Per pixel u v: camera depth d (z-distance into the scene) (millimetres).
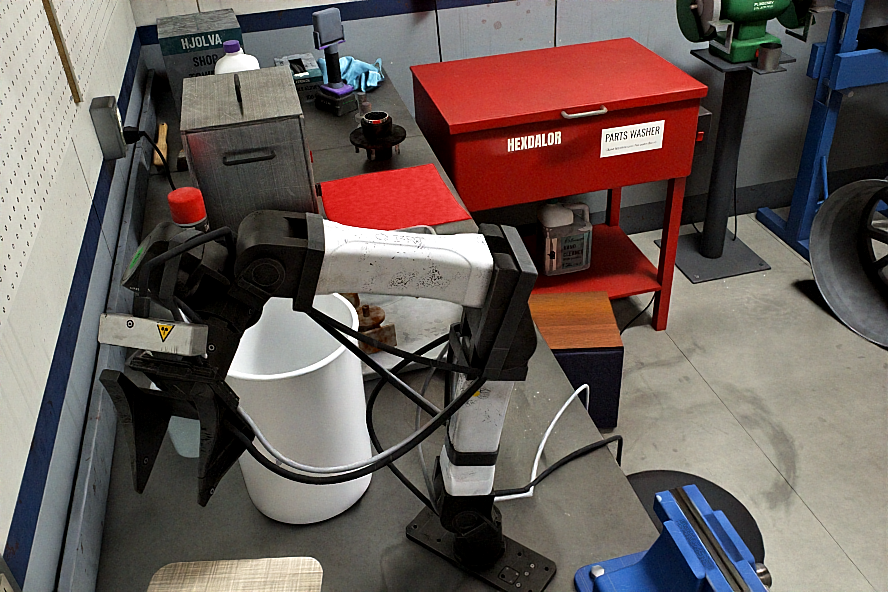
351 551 1066
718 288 3084
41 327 1098
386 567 1042
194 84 1827
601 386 2357
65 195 1342
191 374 697
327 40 2258
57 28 1412
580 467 1168
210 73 2330
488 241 815
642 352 2788
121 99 2031
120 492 1175
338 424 1034
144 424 740
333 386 999
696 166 3346
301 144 1678
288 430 1001
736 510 1710
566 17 2860
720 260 3225
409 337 1443
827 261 2902
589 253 2855
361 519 1110
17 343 997
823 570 2033
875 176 3614
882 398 2537
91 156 1584
